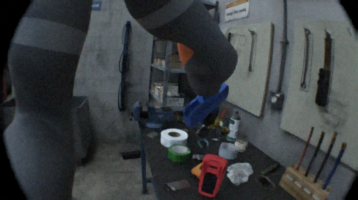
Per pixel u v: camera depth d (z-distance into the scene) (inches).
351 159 15.22
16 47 4.13
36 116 7.58
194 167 30.53
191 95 81.57
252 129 44.00
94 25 74.44
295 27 27.00
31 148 5.70
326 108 21.81
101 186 59.26
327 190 15.95
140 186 65.09
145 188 60.59
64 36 5.83
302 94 27.32
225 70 14.97
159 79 96.35
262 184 24.95
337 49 18.33
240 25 47.36
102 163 75.32
